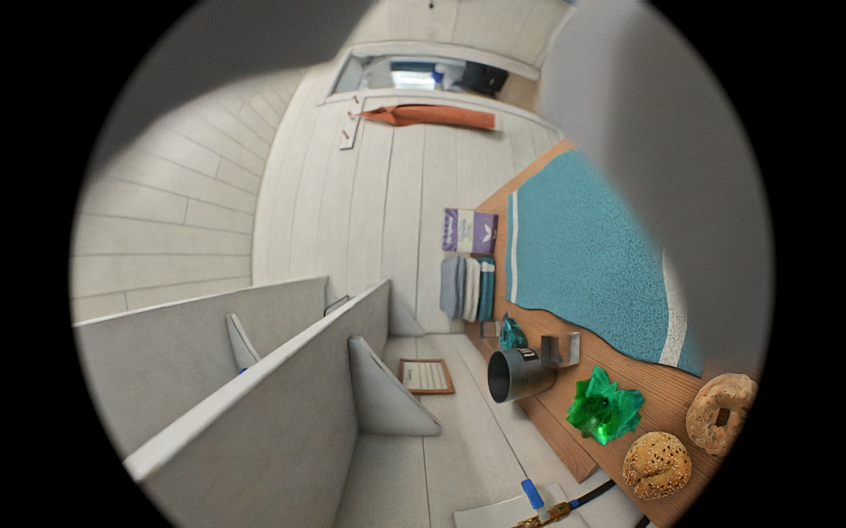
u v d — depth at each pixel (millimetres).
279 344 554
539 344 417
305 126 974
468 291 722
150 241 220
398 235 1067
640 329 145
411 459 280
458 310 727
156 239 252
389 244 1067
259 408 86
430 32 820
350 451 259
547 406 324
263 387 98
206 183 497
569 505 78
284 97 843
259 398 89
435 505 165
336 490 152
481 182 1073
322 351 221
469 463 265
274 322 538
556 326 362
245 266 950
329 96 975
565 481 151
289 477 81
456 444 327
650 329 127
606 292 226
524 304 504
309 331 211
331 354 251
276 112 847
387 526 115
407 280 1084
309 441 140
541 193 416
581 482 128
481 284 746
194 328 201
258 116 692
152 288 241
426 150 1042
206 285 600
